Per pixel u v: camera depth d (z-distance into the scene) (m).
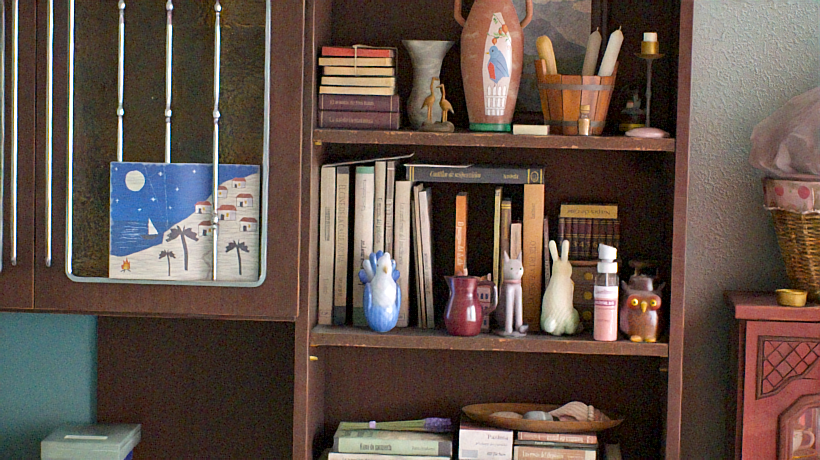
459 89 3.645
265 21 3.373
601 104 3.436
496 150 3.649
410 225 3.546
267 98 3.382
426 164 3.534
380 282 3.441
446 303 3.676
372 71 3.432
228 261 3.425
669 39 3.613
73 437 3.513
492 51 3.431
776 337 3.421
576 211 3.573
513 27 3.446
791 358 3.426
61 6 3.401
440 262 3.671
